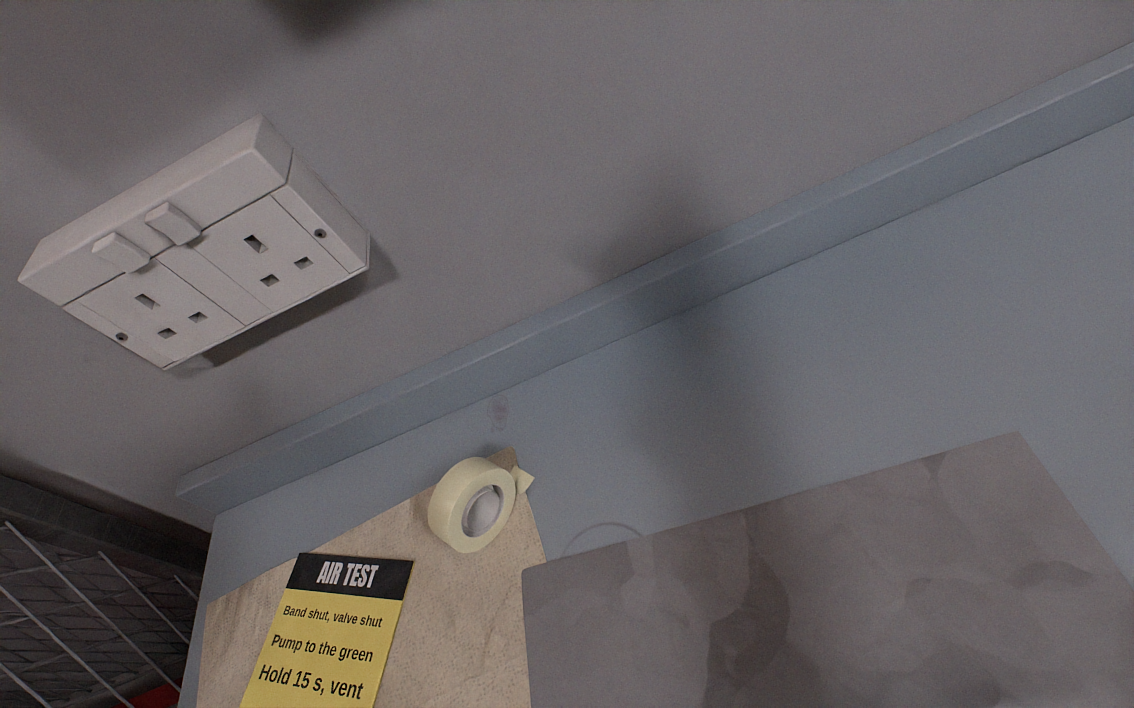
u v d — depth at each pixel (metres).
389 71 0.293
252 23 0.267
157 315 0.331
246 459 0.471
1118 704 0.235
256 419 0.462
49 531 0.441
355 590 0.404
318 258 0.324
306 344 0.415
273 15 0.266
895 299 0.371
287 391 0.445
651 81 0.322
